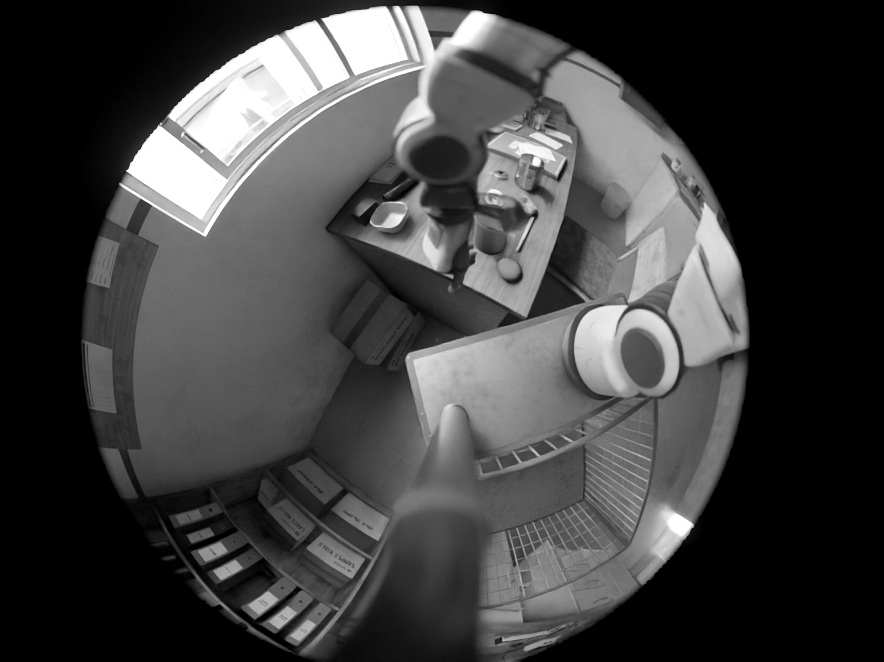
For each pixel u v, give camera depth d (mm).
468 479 96
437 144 95
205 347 403
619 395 188
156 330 222
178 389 326
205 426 454
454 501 67
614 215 1002
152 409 219
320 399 1198
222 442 551
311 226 568
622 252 1015
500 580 430
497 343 343
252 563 261
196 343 367
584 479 503
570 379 299
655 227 592
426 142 94
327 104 304
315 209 539
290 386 880
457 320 973
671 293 95
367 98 339
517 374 328
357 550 648
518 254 469
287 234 507
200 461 429
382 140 538
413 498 73
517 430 312
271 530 575
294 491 925
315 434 1311
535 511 527
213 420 491
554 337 322
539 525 877
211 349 427
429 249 278
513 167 513
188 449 369
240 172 283
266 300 564
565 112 553
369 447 1219
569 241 702
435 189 150
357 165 548
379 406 1248
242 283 451
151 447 188
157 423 235
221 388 504
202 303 349
